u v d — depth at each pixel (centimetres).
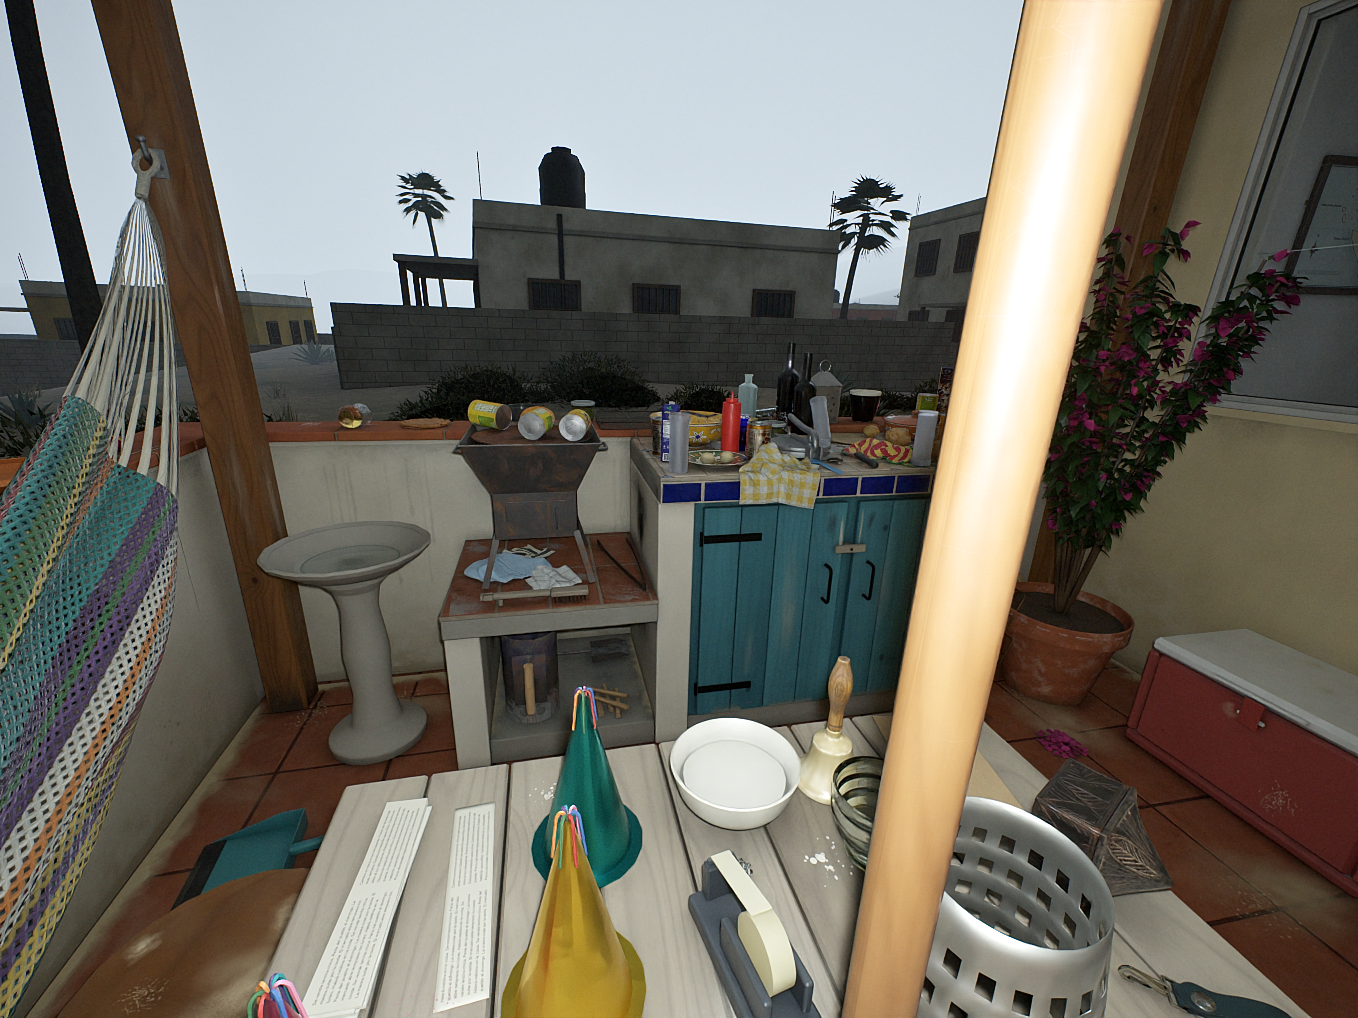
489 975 47.6
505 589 165.9
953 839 26.9
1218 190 193.6
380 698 173.2
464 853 58.0
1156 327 153.5
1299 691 153.6
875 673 190.0
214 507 174.8
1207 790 166.8
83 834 86.2
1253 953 126.4
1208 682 165.2
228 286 156.9
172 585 104.6
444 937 50.3
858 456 172.6
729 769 65.4
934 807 25.7
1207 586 201.3
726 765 66.0
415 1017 44.8
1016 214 18.6
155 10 134.6
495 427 174.9
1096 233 18.5
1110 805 54.8
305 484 185.6
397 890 53.1
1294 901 137.9
